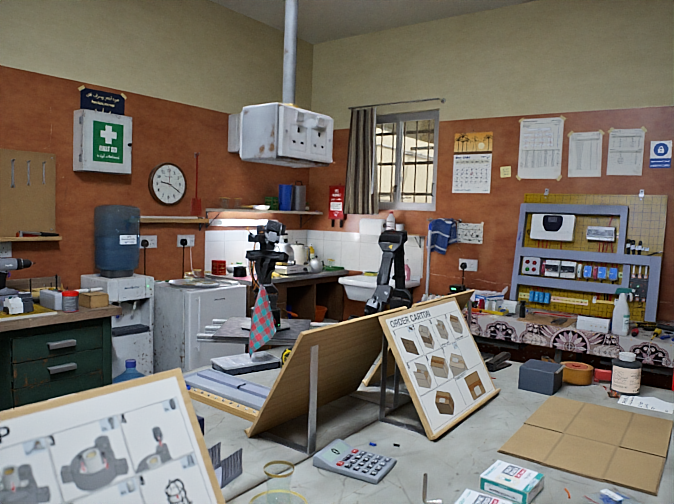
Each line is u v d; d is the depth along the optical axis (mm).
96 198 3217
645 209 3206
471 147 3905
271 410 1221
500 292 3821
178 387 808
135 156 3413
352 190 4394
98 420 695
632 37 3226
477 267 3920
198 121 3802
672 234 3147
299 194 4531
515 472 1037
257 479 1034
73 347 2508
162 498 710
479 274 3913
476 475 1078
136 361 3135
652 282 3072
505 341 3138
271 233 1780
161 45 3500
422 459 1147
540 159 3610
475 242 3920
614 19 3283
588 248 3372
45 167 2936
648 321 3104
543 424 1341
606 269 3250
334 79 4639
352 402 1488
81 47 3058
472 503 918
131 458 704
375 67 4380
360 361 1453
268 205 4303
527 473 1033
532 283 3490
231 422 1313
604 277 3245
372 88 4407
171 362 3323
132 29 3316
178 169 3662
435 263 4126
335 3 3790
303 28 4345
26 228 2876
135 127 3396
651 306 3056
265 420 1230
